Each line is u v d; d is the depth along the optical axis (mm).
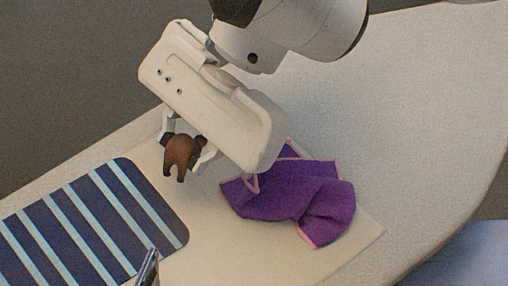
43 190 1423
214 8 1174
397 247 1413
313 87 1547
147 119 1497
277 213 1406
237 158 1310
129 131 1484
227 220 1417
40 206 1406
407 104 1542
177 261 1379
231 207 1422
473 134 1522
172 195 1432
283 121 1307
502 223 1574
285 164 1453
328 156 1484
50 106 1795
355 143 1499
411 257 1407
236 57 1286
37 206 1406
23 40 1644
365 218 1433
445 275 1521
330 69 1567
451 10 1646
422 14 1638
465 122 1532
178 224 1403
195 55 1340
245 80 1546
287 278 1376
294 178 1424
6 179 1846
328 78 1558
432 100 1550
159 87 1363
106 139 1475
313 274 1382
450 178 1478
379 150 1495
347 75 1564
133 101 1947
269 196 1419
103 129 1942
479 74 1582
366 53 1589
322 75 1560
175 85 1353
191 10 1884
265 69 1301
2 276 1347
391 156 1491
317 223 1407
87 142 1935
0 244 1372
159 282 1342
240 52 1284
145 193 1427
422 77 1571
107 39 1780
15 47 1643
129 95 1927
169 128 1375
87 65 1790
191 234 1402
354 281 1381
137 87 1927
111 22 1758
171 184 1441
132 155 1461
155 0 1797
